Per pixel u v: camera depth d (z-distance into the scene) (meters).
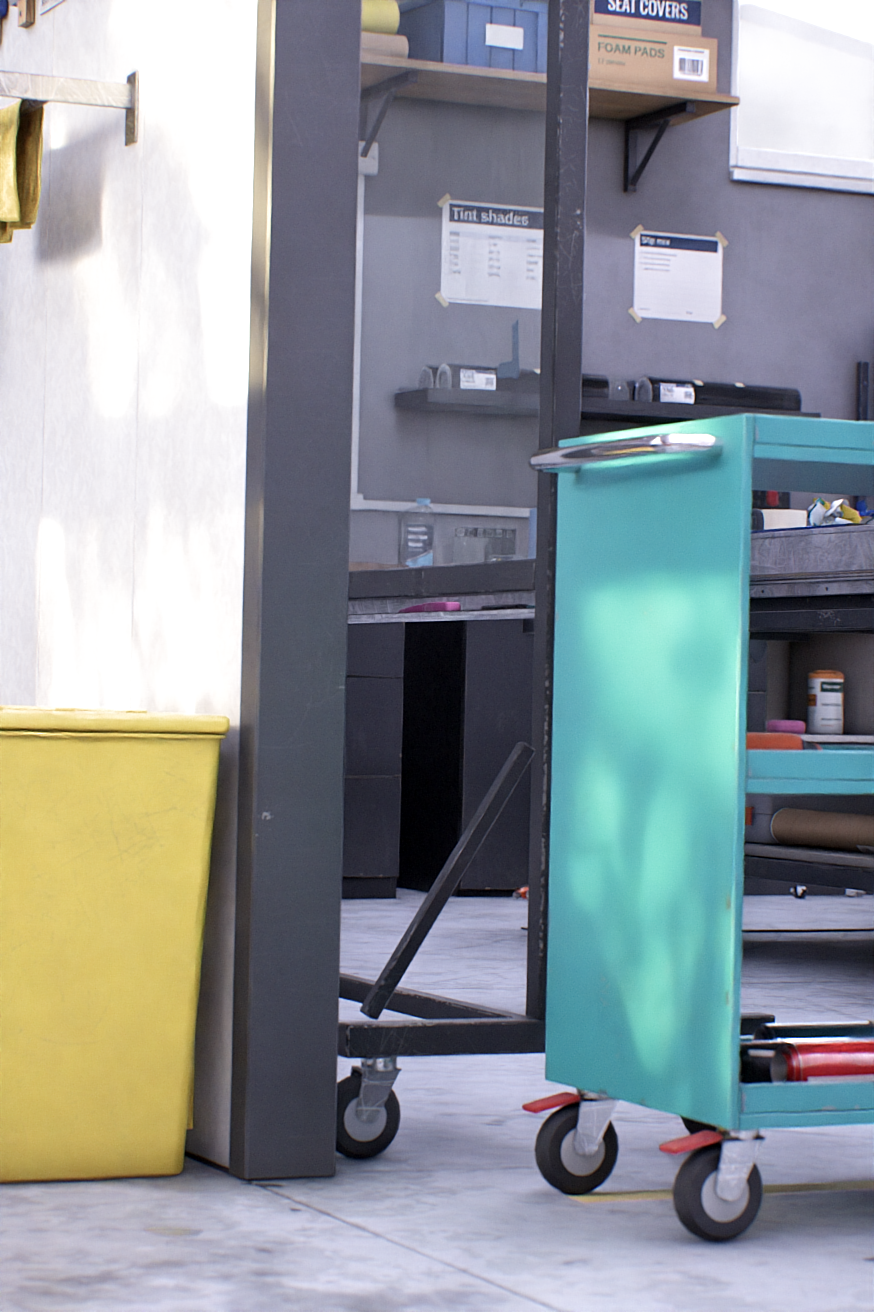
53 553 4.313
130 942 3.566
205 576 3.763
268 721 3.594
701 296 9.747
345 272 3.633
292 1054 3.604
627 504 3.435
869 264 9.992
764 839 6.993
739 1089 3.207
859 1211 3.467
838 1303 2.931
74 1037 3.545
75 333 4.249
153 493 3.942
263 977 3.590
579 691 3.528
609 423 9.619
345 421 3.633
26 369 4.450
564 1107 3.537
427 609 4.364
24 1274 2.983
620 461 3.452
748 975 6.437
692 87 9.324
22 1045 3.521
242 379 3.667
